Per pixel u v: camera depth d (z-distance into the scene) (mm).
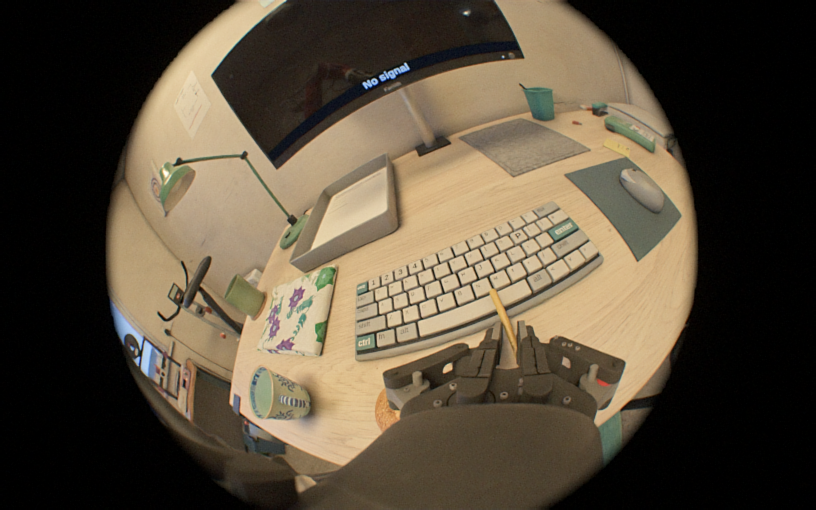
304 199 661
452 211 288
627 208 119
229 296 316
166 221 530
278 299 356
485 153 351
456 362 105
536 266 152
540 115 344
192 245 718
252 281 843
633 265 91
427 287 199
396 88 231
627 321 73
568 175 210
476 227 246
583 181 187
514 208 233
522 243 180
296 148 282
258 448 453
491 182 290
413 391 79
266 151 271
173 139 262
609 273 112
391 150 569
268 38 105
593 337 94
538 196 223
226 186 544
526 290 144
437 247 256
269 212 676
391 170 463
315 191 645
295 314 282
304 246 414
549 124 334
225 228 689
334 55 173
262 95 190
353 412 154
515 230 192
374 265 292
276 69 163
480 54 176
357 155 570
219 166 473
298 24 104
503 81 383
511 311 147
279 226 733
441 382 94
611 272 111
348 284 292
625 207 122
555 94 367
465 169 350
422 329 171
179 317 647
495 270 181
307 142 279
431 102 459
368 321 205
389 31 150
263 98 195
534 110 352
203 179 480
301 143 278
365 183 524
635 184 101
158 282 515
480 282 174
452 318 164
